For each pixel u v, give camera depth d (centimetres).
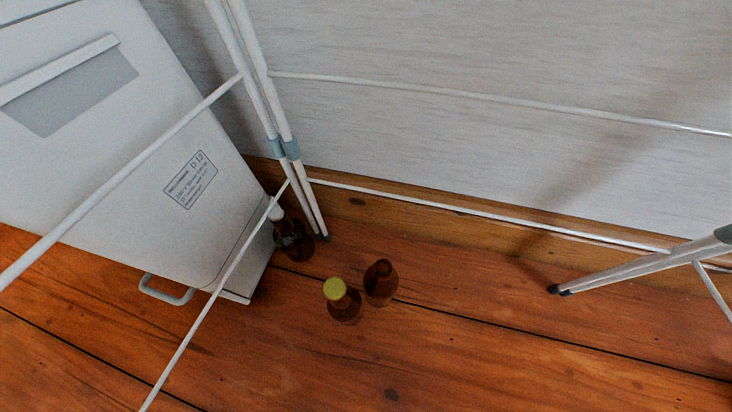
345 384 38.5
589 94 21.8
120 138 18.8
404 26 21.6
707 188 26.2
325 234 50.9
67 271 51.7
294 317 45.0
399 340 42.1
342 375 39.3
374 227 55.9
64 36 14.3
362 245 53.4
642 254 37.2
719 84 18.1
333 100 31.3
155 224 23.4
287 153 28.9
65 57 14.4
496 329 42.3
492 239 46.6
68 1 14.1
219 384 38.9
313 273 50.0
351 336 42.8
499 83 23.6
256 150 46.2
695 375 36.3
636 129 23.2
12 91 12.6
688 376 36.3
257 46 18.6
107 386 38.8
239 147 46.9
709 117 20.2
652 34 16.9
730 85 17.9
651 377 36.6
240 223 37.3
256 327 44.1
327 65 27.2
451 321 43.5
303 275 51.5
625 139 24.4
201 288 33.6
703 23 15.6
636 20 16.6
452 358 40.1
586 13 17.1
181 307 46.5
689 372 37.2
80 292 48.7
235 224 36.1
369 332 43.1
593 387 36.4
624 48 18.2
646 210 31.8
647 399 35.0
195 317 45.3
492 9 18.7
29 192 14.3
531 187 34.6
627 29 17.1
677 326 40.7
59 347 42.5
